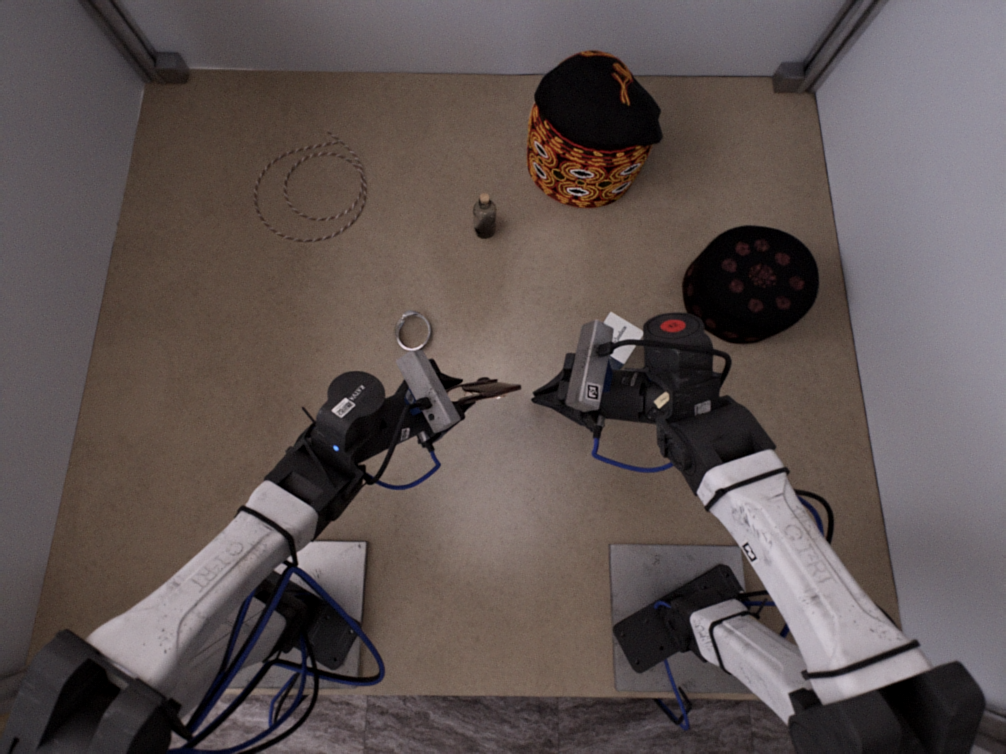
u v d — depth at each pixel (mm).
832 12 890
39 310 776
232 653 533
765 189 959
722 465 458
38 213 773
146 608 403
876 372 838
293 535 490
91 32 874
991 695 650
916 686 364
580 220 942
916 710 371
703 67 998
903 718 387
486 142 979
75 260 841
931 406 736
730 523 462
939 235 728
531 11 890
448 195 952
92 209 876
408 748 1357
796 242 842
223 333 886
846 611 380
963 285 690
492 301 903
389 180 958
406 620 781
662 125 990
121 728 350
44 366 785
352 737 1362
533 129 854
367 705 1380
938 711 351
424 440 629
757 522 428
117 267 913
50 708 361
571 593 791
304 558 788
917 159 767
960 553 690
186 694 457
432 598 788
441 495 824
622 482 831
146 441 842
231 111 991
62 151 816
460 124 988
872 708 343
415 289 908
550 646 774
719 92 1008
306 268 916
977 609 667
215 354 877
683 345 477
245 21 916
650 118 816
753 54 970
